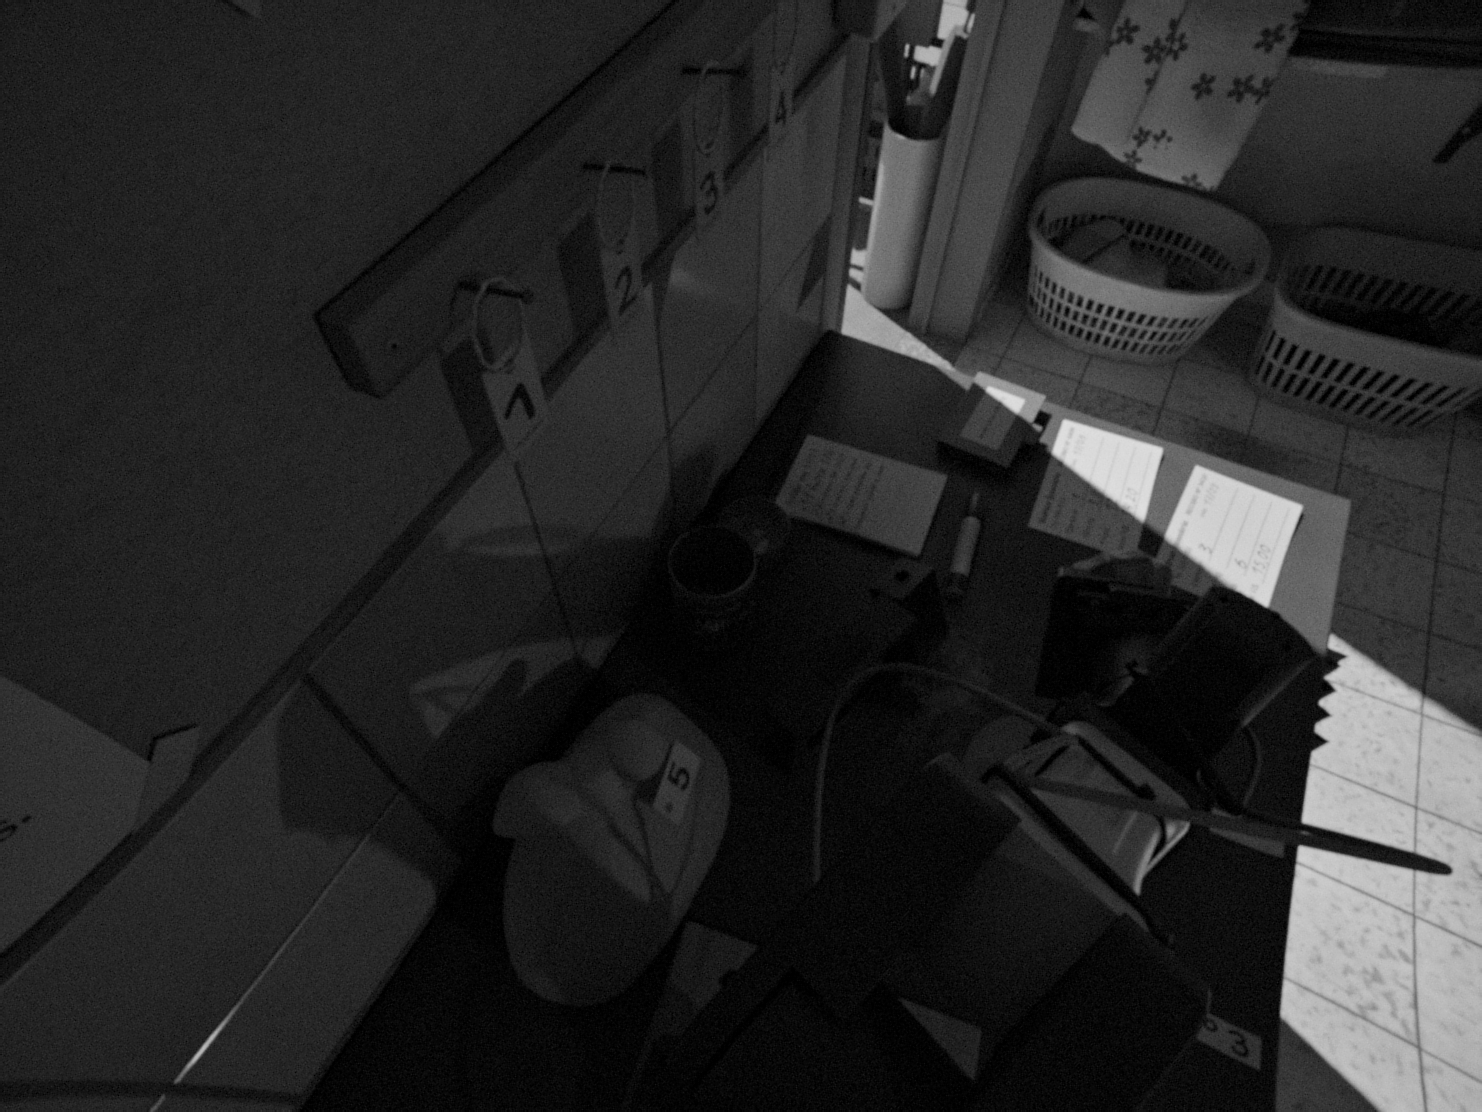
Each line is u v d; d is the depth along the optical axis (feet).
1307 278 7.280
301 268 1.108
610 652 2.590
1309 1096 4.563
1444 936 4.995
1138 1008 0.757
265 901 1.509
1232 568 2.777
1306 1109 4.535
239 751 1.305
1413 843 5.257
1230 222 7.197
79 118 0.858
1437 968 4.909
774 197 2.352
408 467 1.433
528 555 1.860
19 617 0.971
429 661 1.671
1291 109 6.741
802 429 3.076
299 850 1.538
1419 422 6.794
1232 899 2.228
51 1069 1.272
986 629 2.640
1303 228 7.001
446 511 1.540
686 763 1.866
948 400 3.165
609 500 2.127
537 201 1.377
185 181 0.948
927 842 0.836
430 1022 2.041
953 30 5.954
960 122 6.140
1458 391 7.279
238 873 1.416
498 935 2.143
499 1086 1.975
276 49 0.988
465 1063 1.998
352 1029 2.031
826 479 2.922
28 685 1.009
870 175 8.479
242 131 0.983
